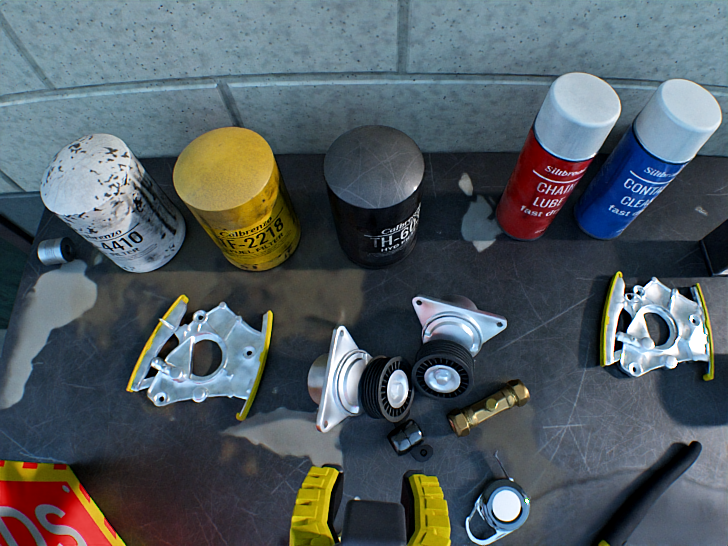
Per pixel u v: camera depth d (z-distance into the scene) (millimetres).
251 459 414
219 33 402
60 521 320
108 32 388
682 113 349
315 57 435
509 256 511
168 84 460
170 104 483
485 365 458
